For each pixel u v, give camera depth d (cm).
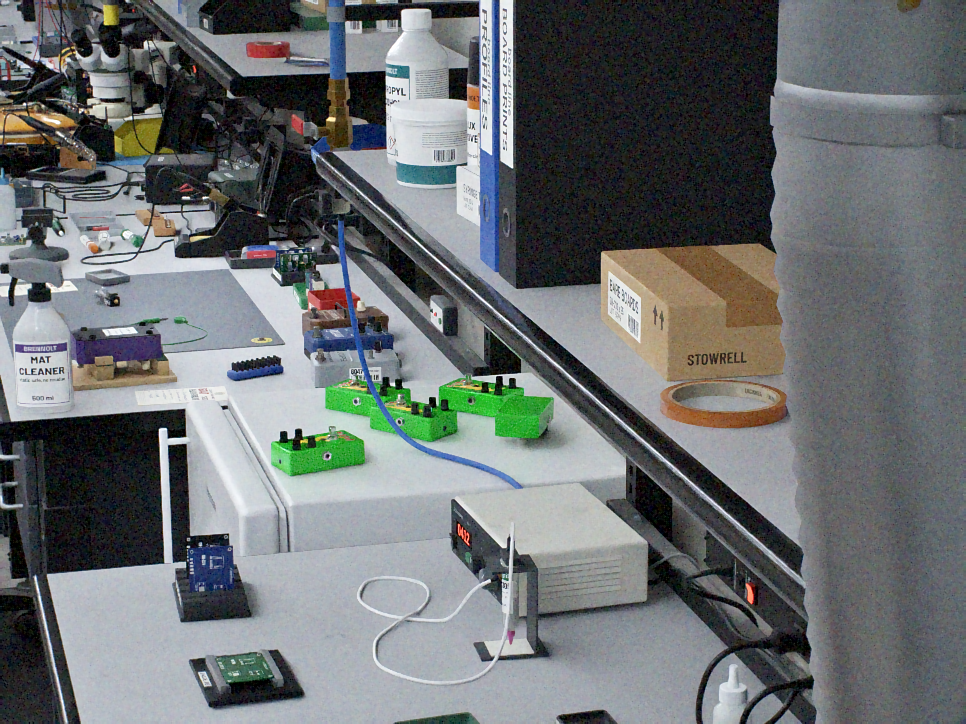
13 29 797.4
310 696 243.2
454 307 377.6
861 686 98.0
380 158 270.9
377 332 375.9
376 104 347.1
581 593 264.7
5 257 453.8
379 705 240.9
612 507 293.9
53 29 810.0
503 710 239.5
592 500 280.3
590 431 323.1
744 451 157.8
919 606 95.5
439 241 225.3
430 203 244.0
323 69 346.0
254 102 559.4
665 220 207.3
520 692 244.0
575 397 176.2
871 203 90.8
